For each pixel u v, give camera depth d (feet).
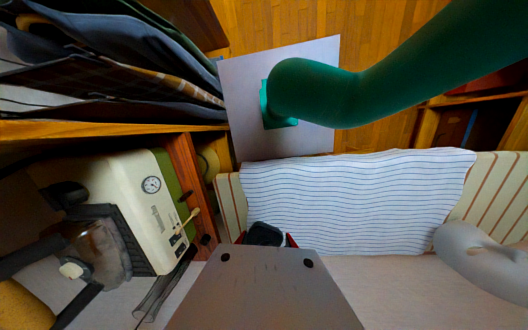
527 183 1.067
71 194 0.782
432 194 1.161
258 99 1.366
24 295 0.633
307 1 2.783
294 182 1.223
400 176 1.125
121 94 1.526
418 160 1.057
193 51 1.804
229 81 1.328
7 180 1.206
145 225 0.950
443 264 1.440
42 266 1.346
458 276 1.324
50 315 0.701
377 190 1.188
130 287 1.589
